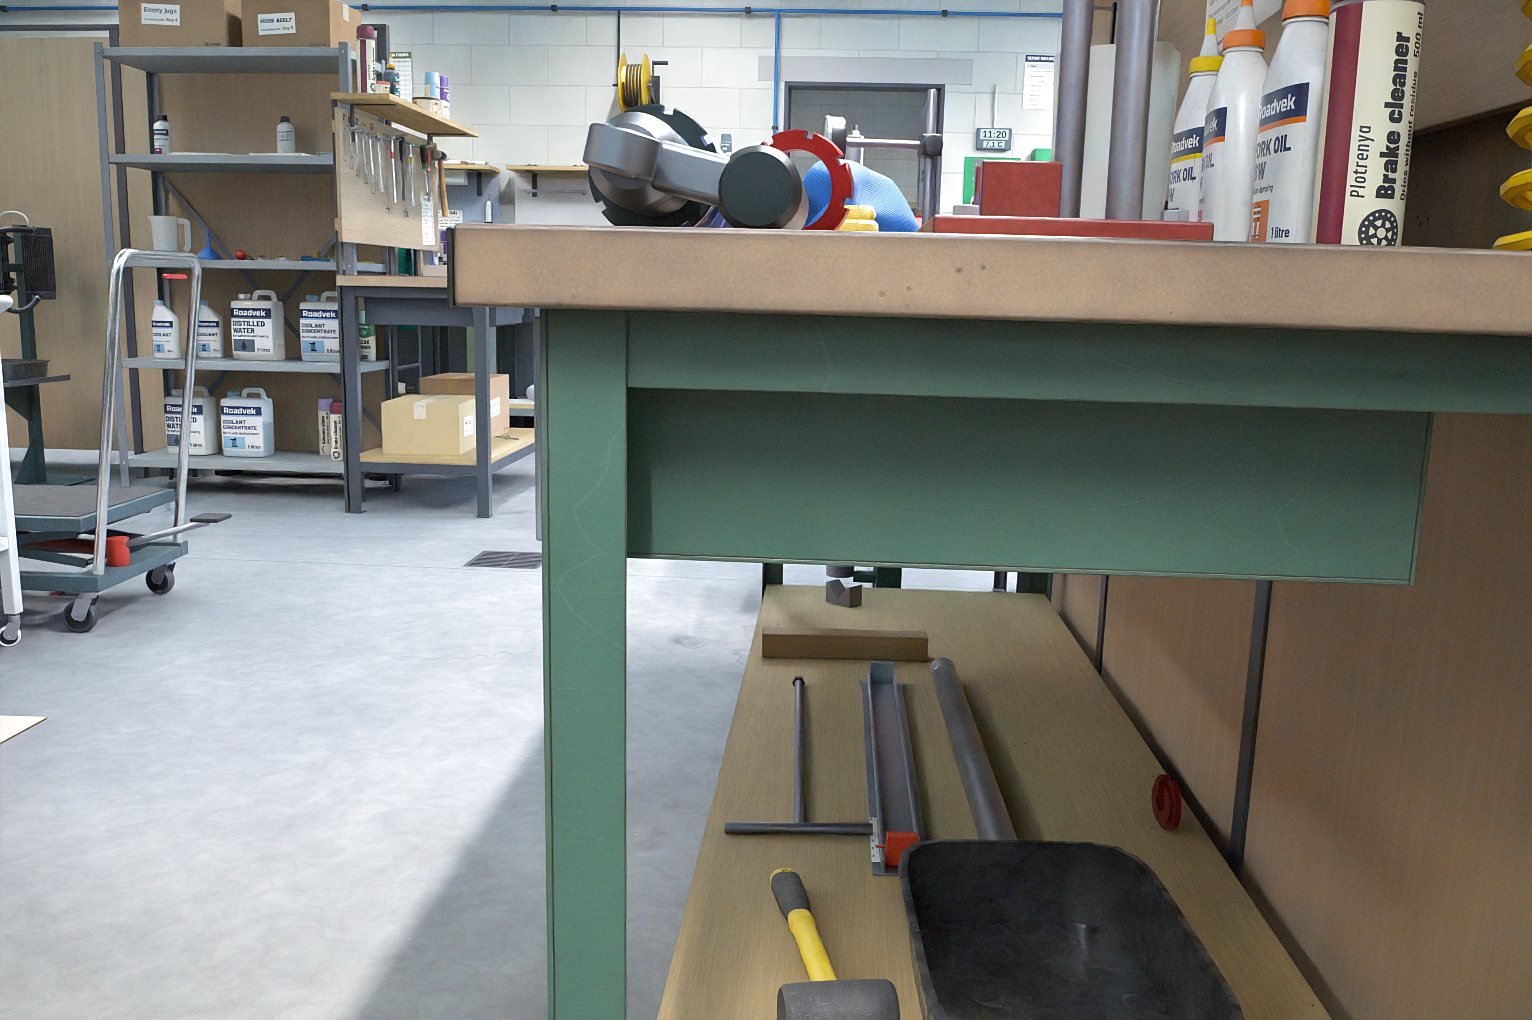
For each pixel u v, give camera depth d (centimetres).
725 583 362.8
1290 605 134.8
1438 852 99.8
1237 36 112.6
